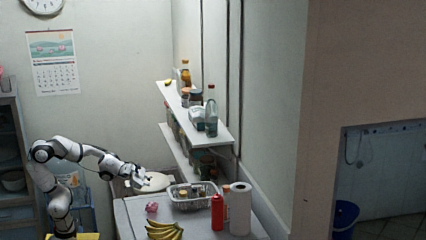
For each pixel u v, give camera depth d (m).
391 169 5.527
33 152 3.274
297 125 2.239
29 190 4.058
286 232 2.505
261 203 2.779
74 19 3.986
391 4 2.089
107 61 4.201
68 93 4.232
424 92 2.332
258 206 2.832
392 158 5.461
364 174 5.459
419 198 5.834
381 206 5.734
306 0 1.994
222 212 2.611
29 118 4.243
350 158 5.311
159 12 4.133
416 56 2.234
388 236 5.542
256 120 2.702
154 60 4.301
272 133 2.521
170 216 2.748
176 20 4.027
